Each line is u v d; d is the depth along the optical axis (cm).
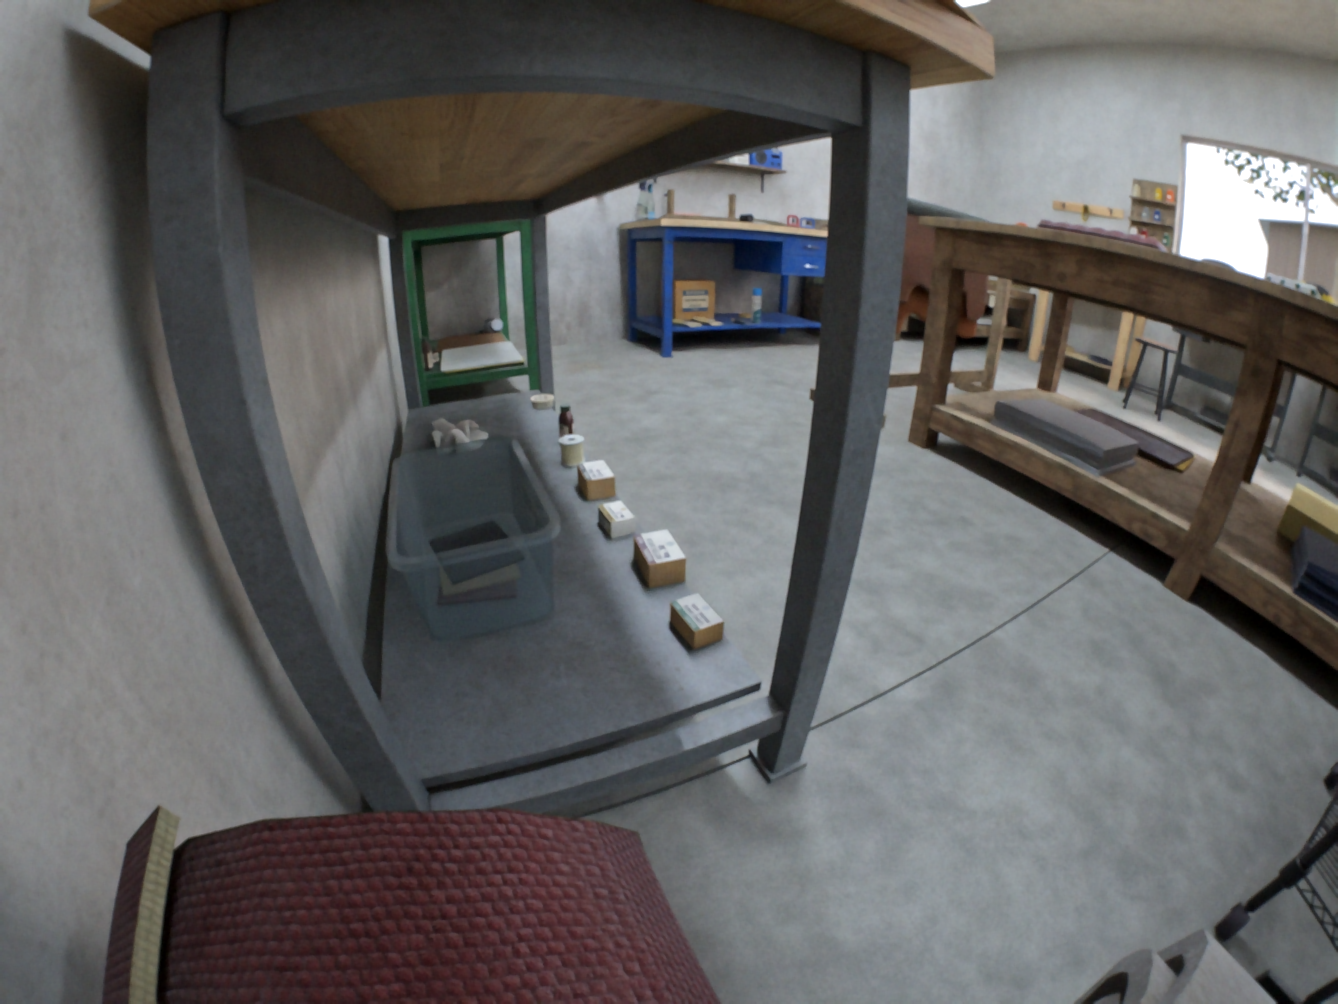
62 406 14.1
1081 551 119.5
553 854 10.5
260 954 5.4
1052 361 207.9
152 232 17.4
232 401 23.8
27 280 10.3
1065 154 333.7
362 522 88.4
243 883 6.7
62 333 13.7
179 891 6.3
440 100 41.7
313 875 7.4
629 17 23.7
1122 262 97.2
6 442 10.0
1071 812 54.8
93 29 8.5
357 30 18.2
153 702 18.6
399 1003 5.6
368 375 115.8
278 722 34.7
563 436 135.8
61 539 13.6
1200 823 44.4
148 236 21.1
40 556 11.9
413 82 21.3
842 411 44.1
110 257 17.2
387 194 100.7
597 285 344.4
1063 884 45.1
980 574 112.3
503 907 8.4
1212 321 77.5
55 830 8.0
